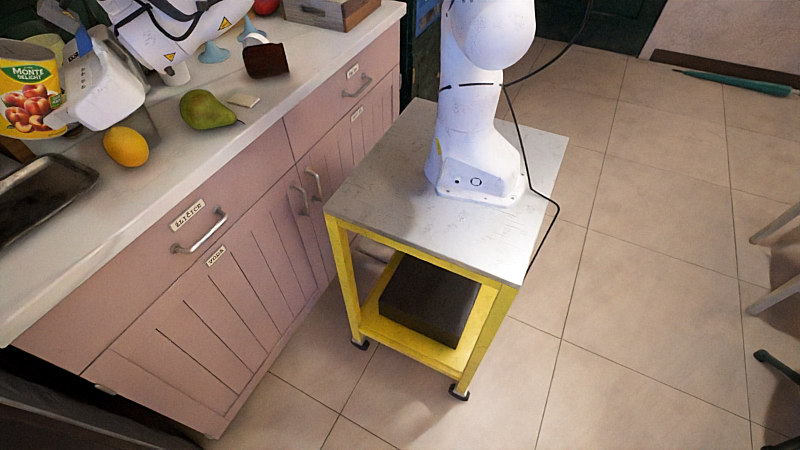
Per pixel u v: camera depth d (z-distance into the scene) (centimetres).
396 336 115.8
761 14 225.9
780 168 194.6
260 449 115.7
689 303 145.8
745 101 234.4
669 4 242.5
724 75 254.4
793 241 164.4
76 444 49.0
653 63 266.4
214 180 72.1
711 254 160.5
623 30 263.9
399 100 146.4
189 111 67.0
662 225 171.1
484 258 66.9
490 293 125.1
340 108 103.7
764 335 137.2
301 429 119.1
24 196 61.2
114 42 51.1
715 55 249.7
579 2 264.6
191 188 65.4
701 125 219.1
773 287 150.0
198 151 68.3
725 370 129.3
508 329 139.9
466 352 112.4
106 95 43.8
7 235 56.0
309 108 91.0
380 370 130.8
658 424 118.9
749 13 228.0
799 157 200.0
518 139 88.6
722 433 117.1
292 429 119.2
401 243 71.5
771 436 116.4
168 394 82.2
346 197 77.0
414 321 111.5
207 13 47.9
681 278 153.1
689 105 232.4
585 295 148.6
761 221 171.9
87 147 69.4
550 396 124.6
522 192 76.1
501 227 71.4
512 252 67.6
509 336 138.1
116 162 66.6
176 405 86.0
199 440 117.5
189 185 64.8
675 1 240.1
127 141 60.6
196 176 65.5
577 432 117.7
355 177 80.8
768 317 141.7
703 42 247.9
